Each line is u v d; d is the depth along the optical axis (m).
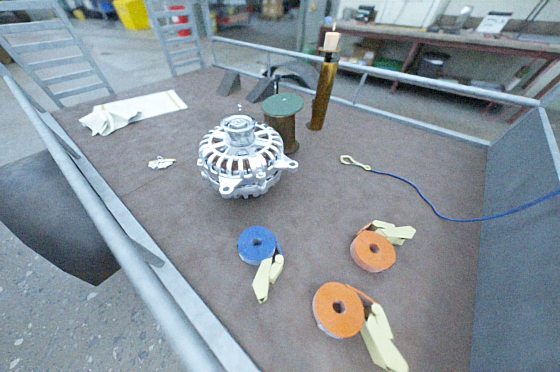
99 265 0.603
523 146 0.602
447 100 2.247
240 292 0.442
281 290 0.445
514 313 0.339
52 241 0.524
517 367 0.291
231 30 5.544
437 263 0.487
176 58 3.502
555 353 0.262
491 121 1.907
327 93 0.784
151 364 0.696
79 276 0.572
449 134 0.870
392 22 2.139
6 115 2.002
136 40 4.596
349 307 0.387
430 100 2.248
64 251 0.539
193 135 0.896
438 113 2.025
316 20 3.026
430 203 0.610
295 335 0.388
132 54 3.700
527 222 0.425
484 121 1.907
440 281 0.458
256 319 0.406
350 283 0.455
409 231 0.492
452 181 0.687
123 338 0.746
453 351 0.371
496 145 0.765
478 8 2.003
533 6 1.802
